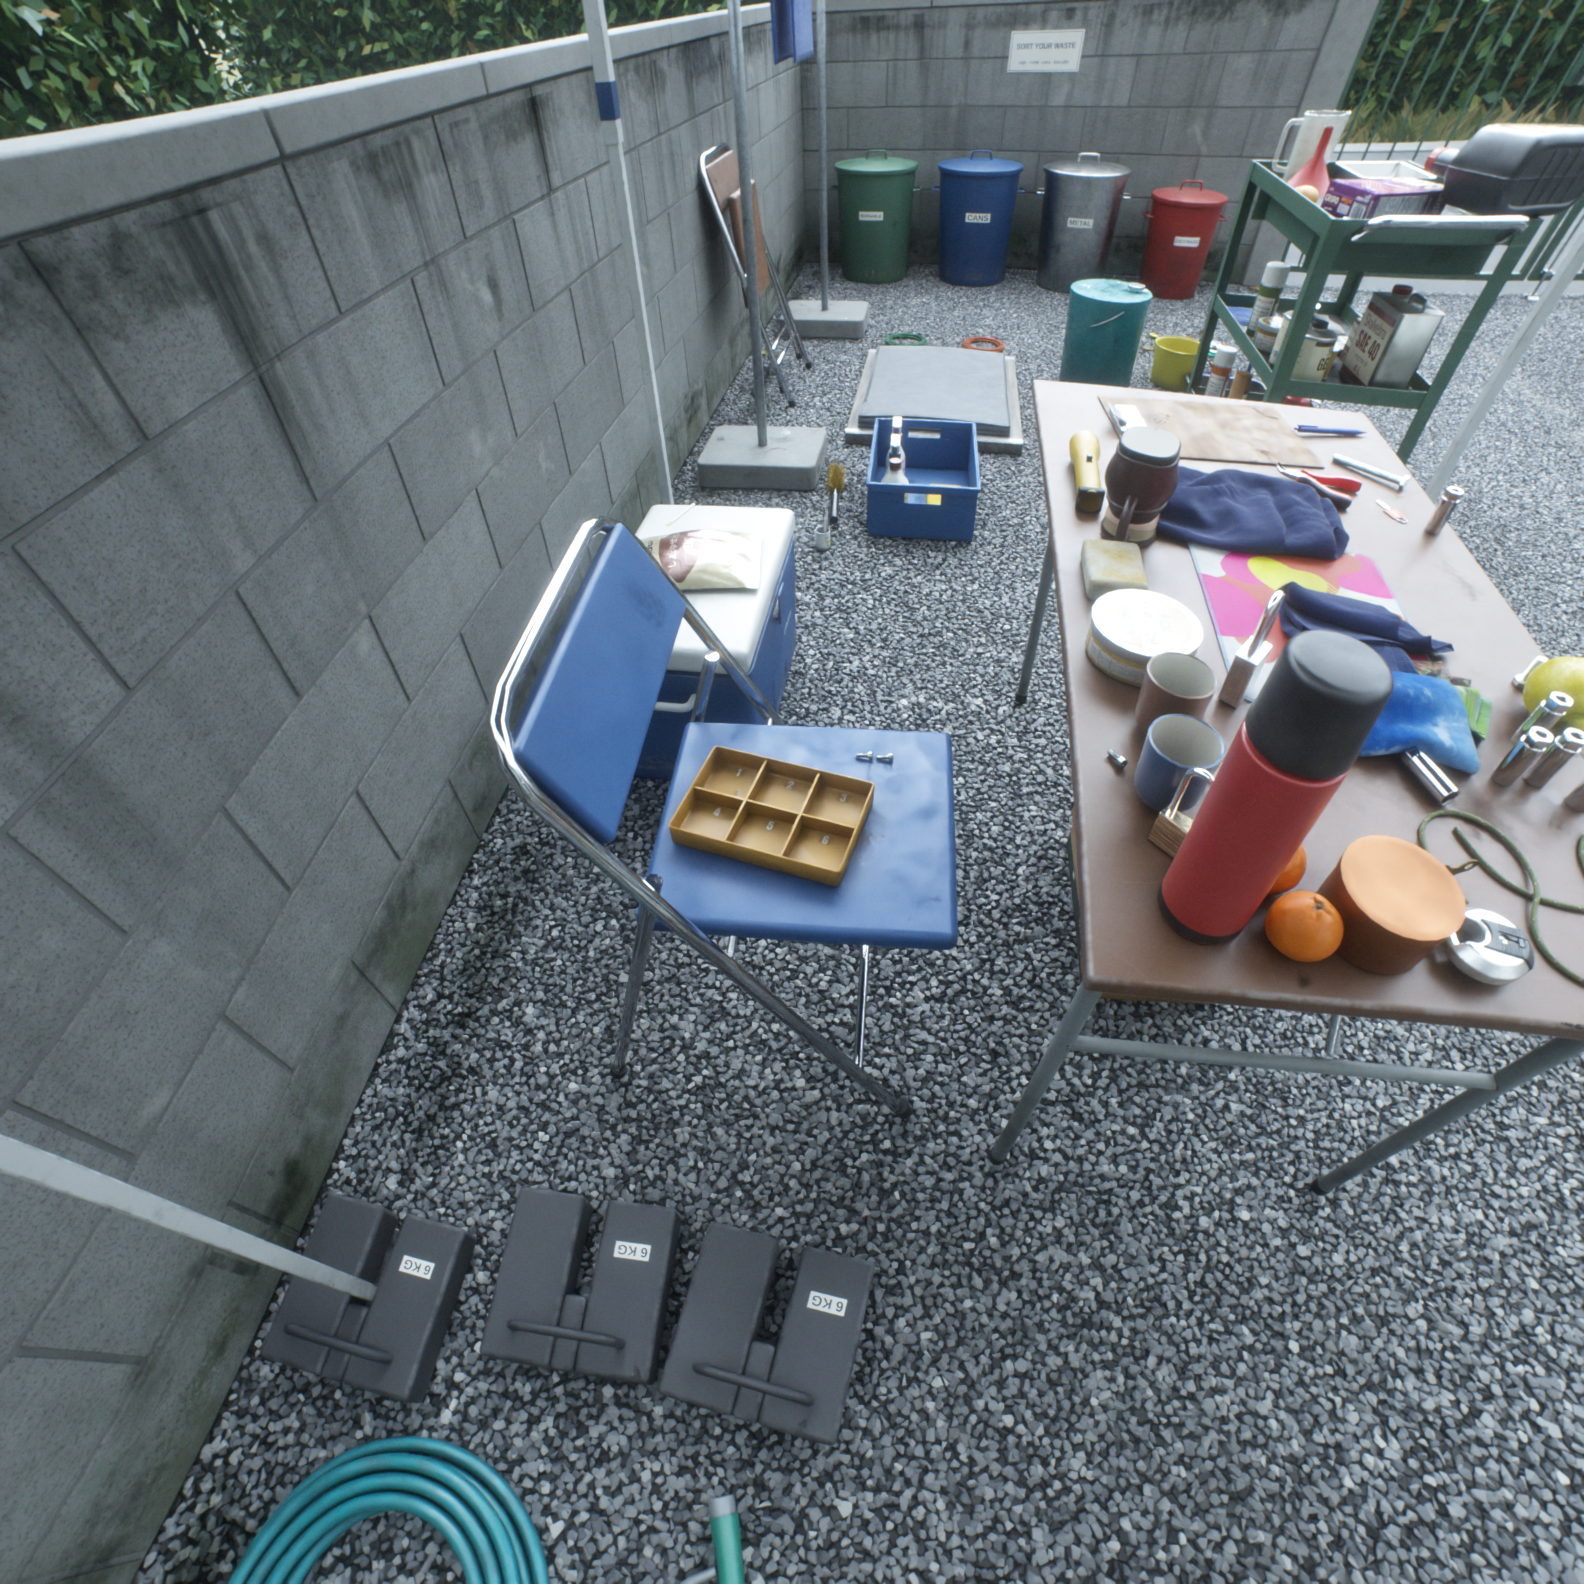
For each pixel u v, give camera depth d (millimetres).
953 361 2973
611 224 1820
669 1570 878
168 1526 917
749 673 1475
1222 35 3223
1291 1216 1102
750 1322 1014
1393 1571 839
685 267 2386
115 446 742
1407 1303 1015
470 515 1446
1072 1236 1113
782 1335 1002
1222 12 3171
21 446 658
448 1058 1344
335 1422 988
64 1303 772
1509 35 6825
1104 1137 1210
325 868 1169
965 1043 1328
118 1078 823
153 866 855
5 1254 711
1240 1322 1021
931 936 932
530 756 729
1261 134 3447
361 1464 925
